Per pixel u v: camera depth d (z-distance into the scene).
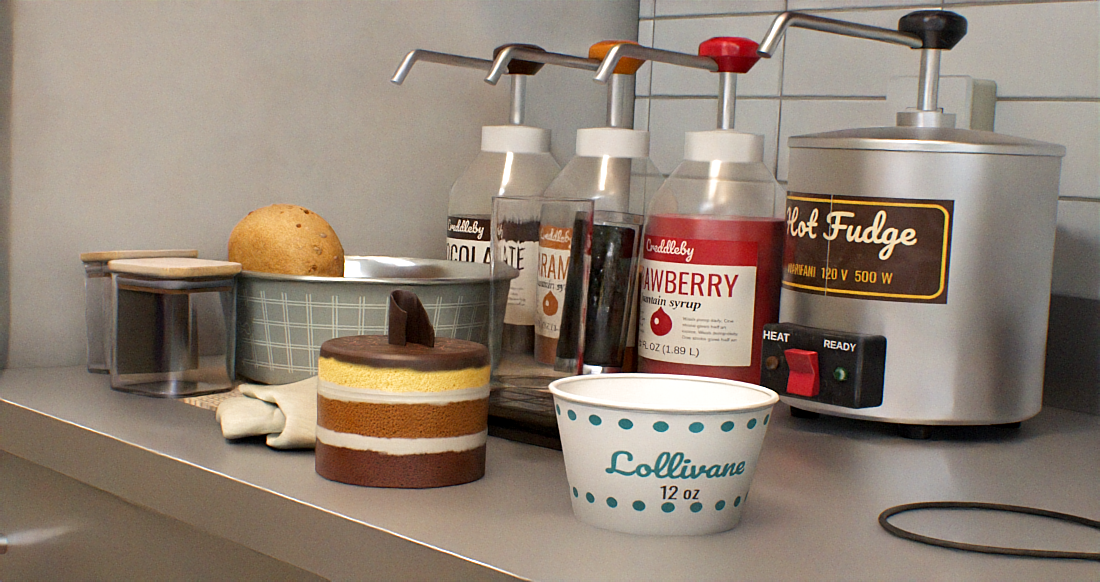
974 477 0.923
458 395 0.847
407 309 0.880
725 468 0.758
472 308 1.138
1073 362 1.176
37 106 1.210
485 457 0.879
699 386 0.834
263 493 0.829
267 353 1.126
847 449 0.995
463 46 1.432
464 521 0.774
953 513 0.828
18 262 1.215
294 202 1.348
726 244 1.137
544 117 1.494
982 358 1.025
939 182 1.009
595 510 0.769
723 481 0.760
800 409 1.105
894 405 1.027
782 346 1.059
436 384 0.839
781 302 1.099
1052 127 1.221
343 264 1.175
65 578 1.063
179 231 1.290
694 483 0.753
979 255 1.016
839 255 1.037
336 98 1.361
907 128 1.052
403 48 1.395
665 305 1.157
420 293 1.106
